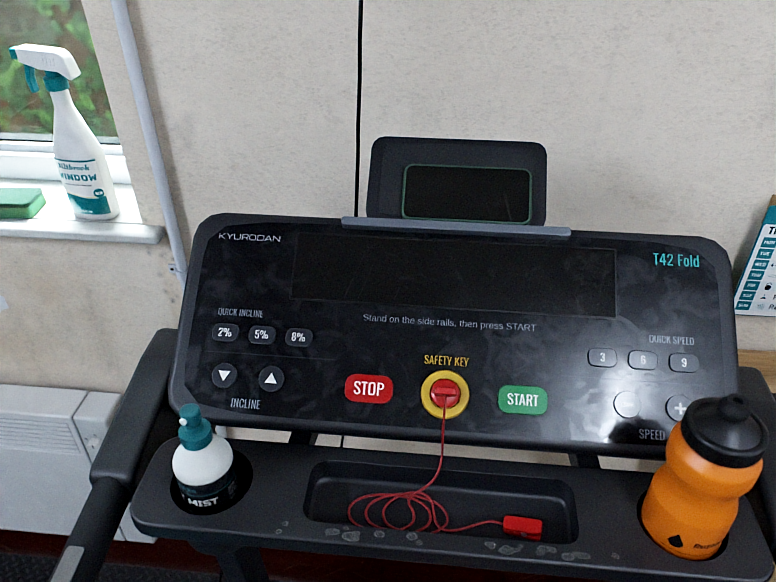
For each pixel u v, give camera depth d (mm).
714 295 679
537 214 718
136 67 892
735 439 506
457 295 697
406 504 658
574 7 806
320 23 850
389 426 664
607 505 620
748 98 850
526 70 859
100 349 1270
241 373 690
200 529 601
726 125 875
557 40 832
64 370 1319
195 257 731
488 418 659
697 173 920
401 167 744
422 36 846
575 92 869
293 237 730
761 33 801
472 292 697
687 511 552
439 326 690
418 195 722
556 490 657
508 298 692
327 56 875
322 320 700
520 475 650
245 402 681
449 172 727
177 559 1671
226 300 714
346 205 1013
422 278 705
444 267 707
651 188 942
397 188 737
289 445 682
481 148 744
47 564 1720
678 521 560
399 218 728
